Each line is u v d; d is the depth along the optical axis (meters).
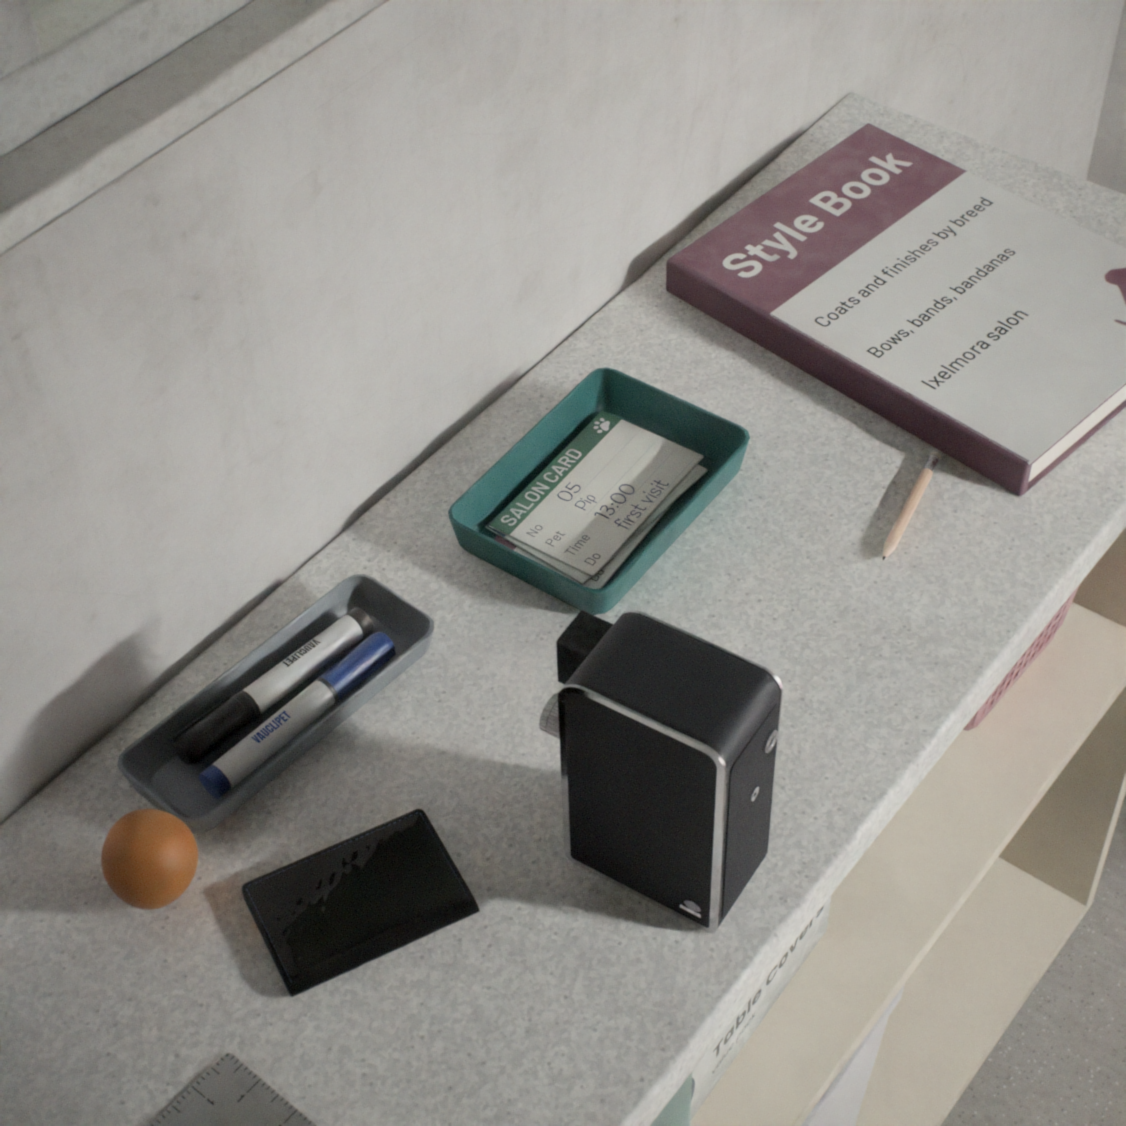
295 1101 0.944
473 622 1.152
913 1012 1.845
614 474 1.223
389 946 0.993
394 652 1.117
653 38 1.254
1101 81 1.991
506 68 1.137
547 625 1.149
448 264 1.177
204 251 0.993
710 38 1.313
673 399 1.240
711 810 0.927
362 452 1.191
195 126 0.951
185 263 0.985
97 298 0.946
